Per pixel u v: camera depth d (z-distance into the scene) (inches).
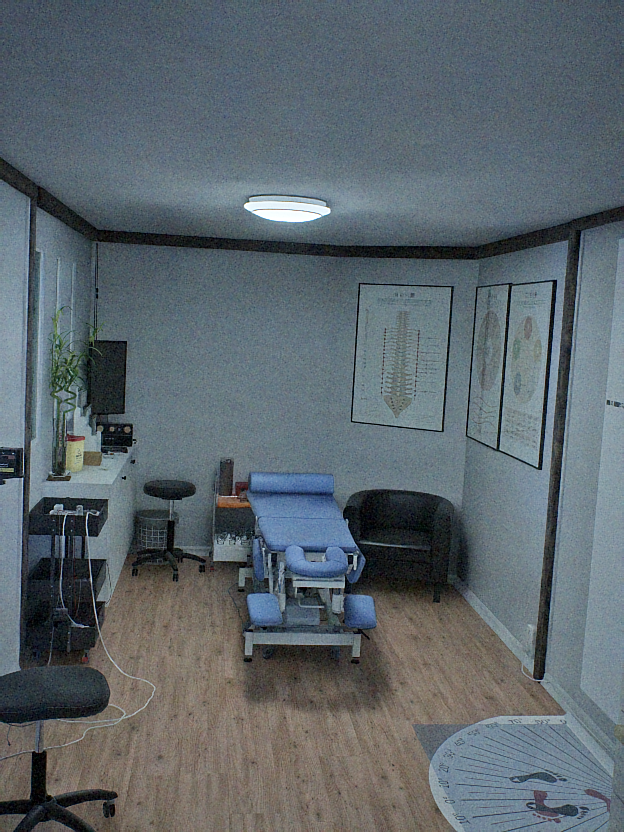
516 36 70.82
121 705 166.98
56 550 199.63
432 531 237.79
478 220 190.14
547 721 170.04
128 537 249.27
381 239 243.97
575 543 176.96
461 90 87.78
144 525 260.90
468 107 94.33
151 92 95.41
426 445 261.02
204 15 69.98
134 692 173.05
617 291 163.15
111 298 265.20
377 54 77.64
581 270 179.50
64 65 86.57
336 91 90.85
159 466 271.75
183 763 146.61
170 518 253.39
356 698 176.06
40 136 123.33
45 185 172.69
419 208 176.37
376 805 137.00
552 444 187.02
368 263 266.18
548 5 63.72
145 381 268.72
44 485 197.90
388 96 91.68
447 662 197.81
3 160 142.72
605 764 153.79
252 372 271.84
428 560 238.43
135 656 191.25
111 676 180.02
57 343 214.18
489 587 228.87
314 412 275.09
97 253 261.45
